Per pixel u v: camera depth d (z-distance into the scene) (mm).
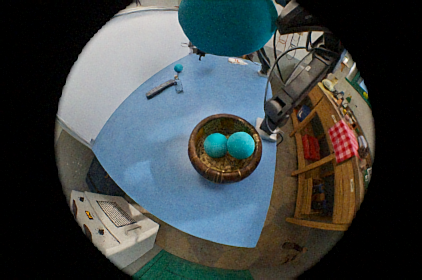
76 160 351
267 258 484
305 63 1008
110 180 602
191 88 493
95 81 216
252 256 532
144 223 526
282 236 619
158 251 477
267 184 265
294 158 1105
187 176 276
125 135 339
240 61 757
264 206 231
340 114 394
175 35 576
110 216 311
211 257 549
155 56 547
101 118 342
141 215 622
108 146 307
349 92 380
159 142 328
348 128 320
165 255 461
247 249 591
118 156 289
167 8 259
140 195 232
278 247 546
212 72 606
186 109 409
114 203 490
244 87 513
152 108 417
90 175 478
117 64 300
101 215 244
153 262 299
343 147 319
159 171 277
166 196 242
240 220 215
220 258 542
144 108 420
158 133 347
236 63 730
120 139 328
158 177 268
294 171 949
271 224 722
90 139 286
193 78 556
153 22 300
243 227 203
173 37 574
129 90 487
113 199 532
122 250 160
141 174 267
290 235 602
